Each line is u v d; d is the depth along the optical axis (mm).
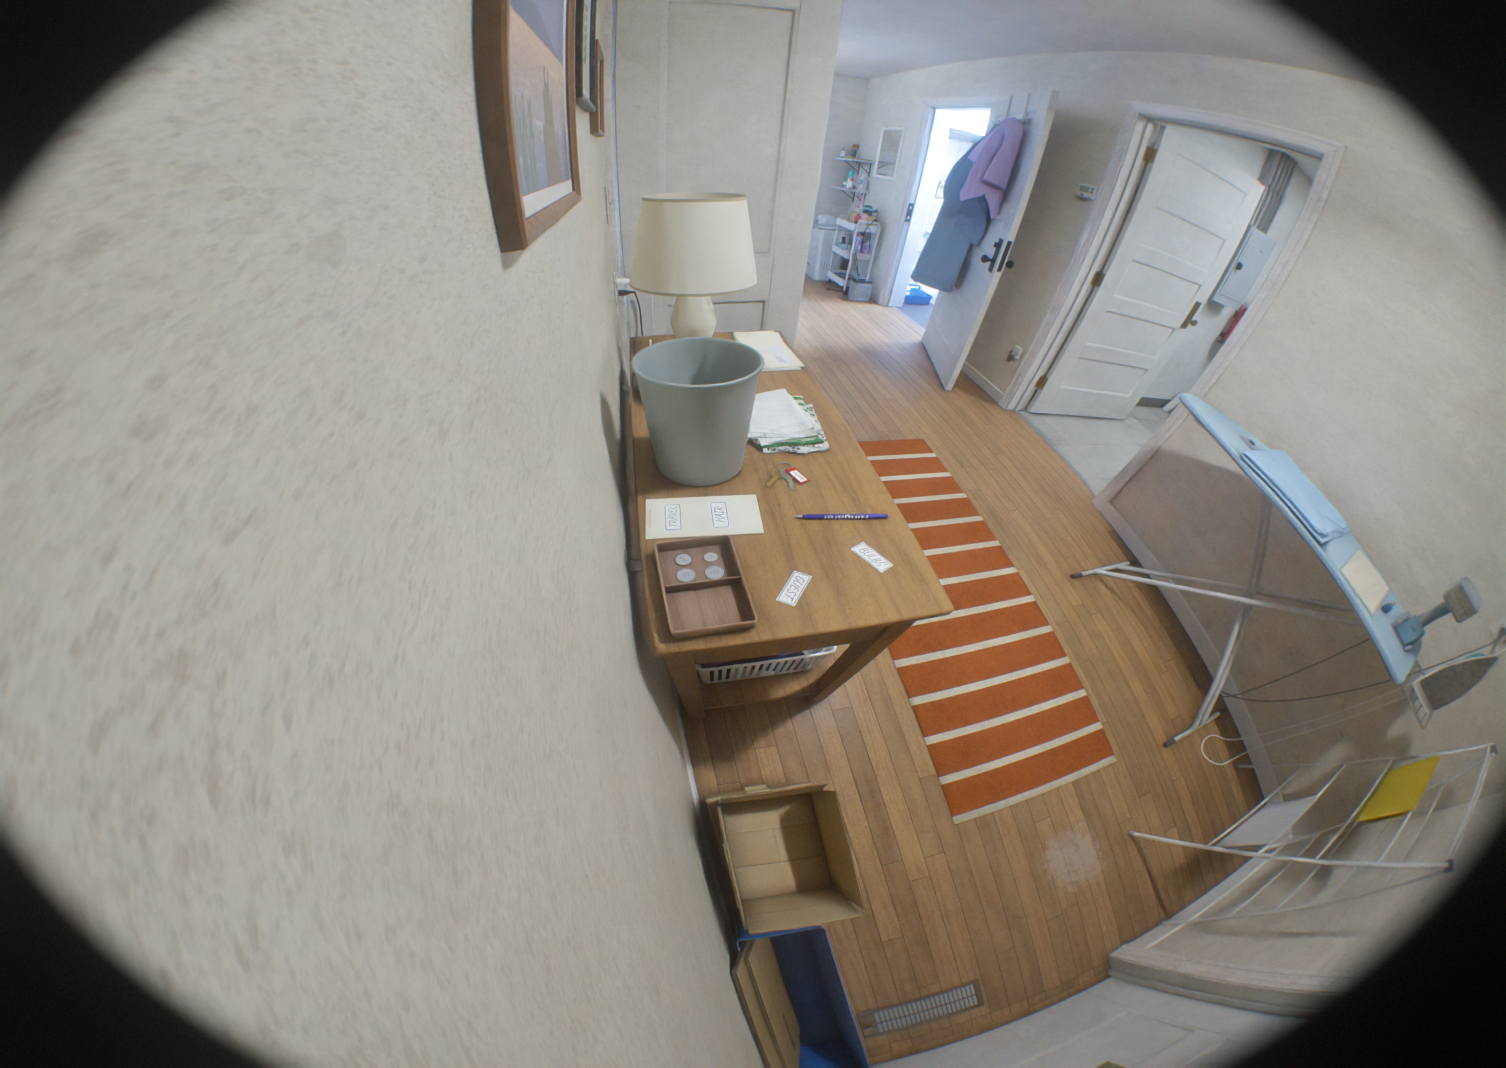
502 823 110
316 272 64
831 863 727
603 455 590
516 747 145
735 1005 343
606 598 443
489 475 180
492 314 185
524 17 93
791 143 805
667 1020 123
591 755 243
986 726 1174
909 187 2487
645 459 784
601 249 724
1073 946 608
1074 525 1777
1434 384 366
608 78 561
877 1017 512
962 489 1890
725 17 448
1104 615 1456
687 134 750
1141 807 926
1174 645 1352
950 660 1334
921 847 920
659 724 668
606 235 834
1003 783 1041
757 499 729
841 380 2464
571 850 152
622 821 256
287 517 64
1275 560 1018
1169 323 1769
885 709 1224
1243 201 1004
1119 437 2326
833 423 883
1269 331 865
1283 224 1186
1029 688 1258
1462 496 341
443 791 89
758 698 1085
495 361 193
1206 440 1251
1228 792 893
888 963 656
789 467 785
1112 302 1685
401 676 92
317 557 71
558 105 226
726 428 632
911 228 2782
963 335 2196
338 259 70
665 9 404
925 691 1260
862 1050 326
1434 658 387
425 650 107
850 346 2797
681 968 214
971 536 1700
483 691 135
